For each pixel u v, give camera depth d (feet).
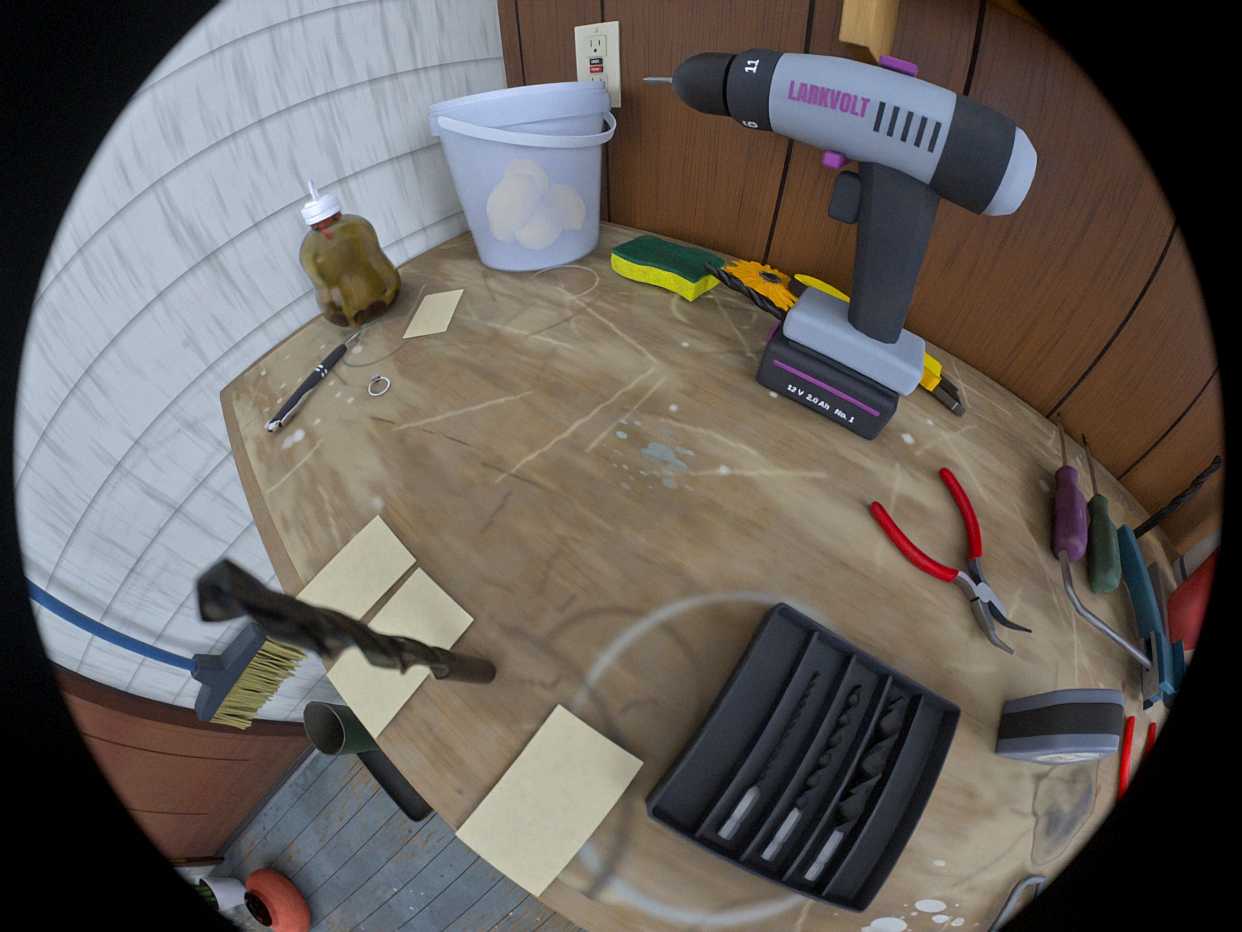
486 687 0.510
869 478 0.729
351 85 0.808
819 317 0.699
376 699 0.477
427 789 0.404
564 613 0.585
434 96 1.098
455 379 0.928
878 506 0.658
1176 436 0.401
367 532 0.660
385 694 0.483
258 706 1.442
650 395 0.878
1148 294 0.349
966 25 0.302
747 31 0.708
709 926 0.277
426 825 2.094
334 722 2.001
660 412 0.845
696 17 0.739
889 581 0.592
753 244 1.313
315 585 0.586
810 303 0.732
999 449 0.772
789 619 0.548
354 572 0.608
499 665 0.531
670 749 0.457
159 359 0.742
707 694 0.504
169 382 0.812
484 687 0.509
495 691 0.507
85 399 0.478
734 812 0.374
